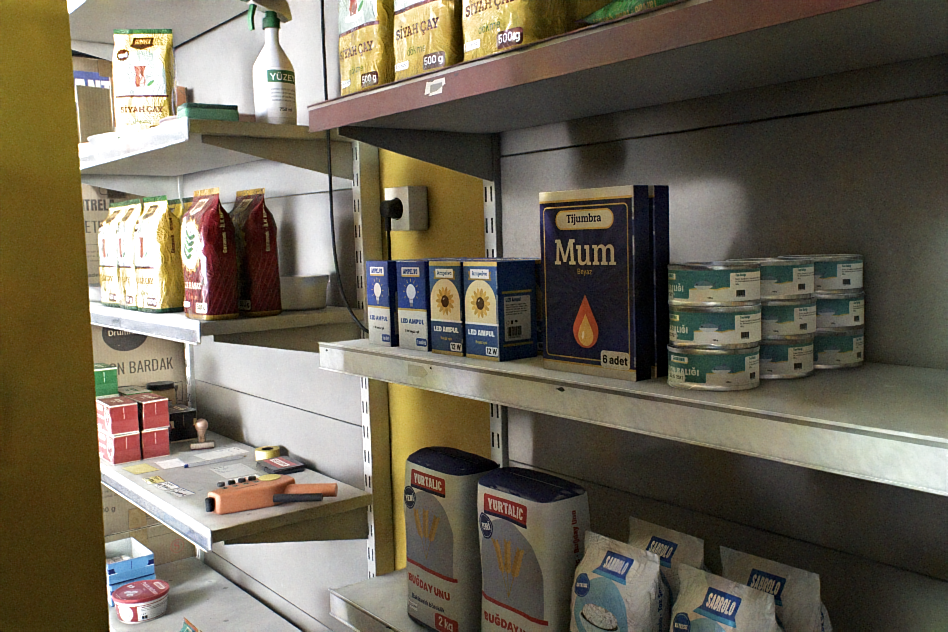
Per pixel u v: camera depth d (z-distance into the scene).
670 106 1.159
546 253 0.961
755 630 0.783
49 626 1.112
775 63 0.894
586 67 0.828
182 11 2.074
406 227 1.640
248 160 2.098
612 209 0.883
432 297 1.130
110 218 2.043
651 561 0.891
